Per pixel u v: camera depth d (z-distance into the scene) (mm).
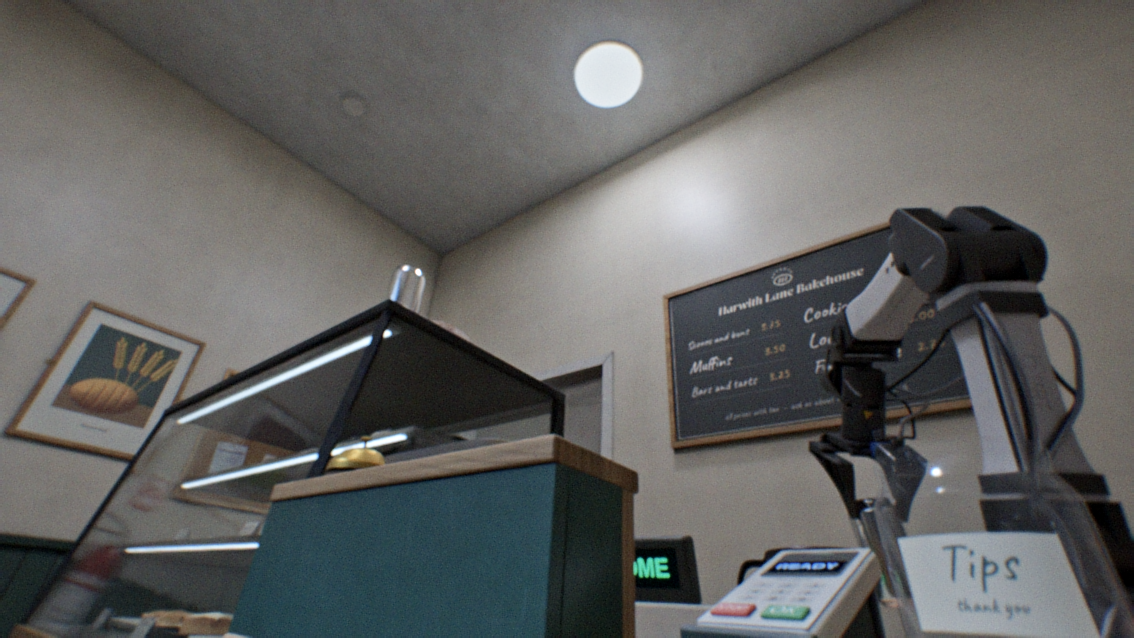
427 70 2683
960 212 561
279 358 1045
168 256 2538
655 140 2980
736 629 292
